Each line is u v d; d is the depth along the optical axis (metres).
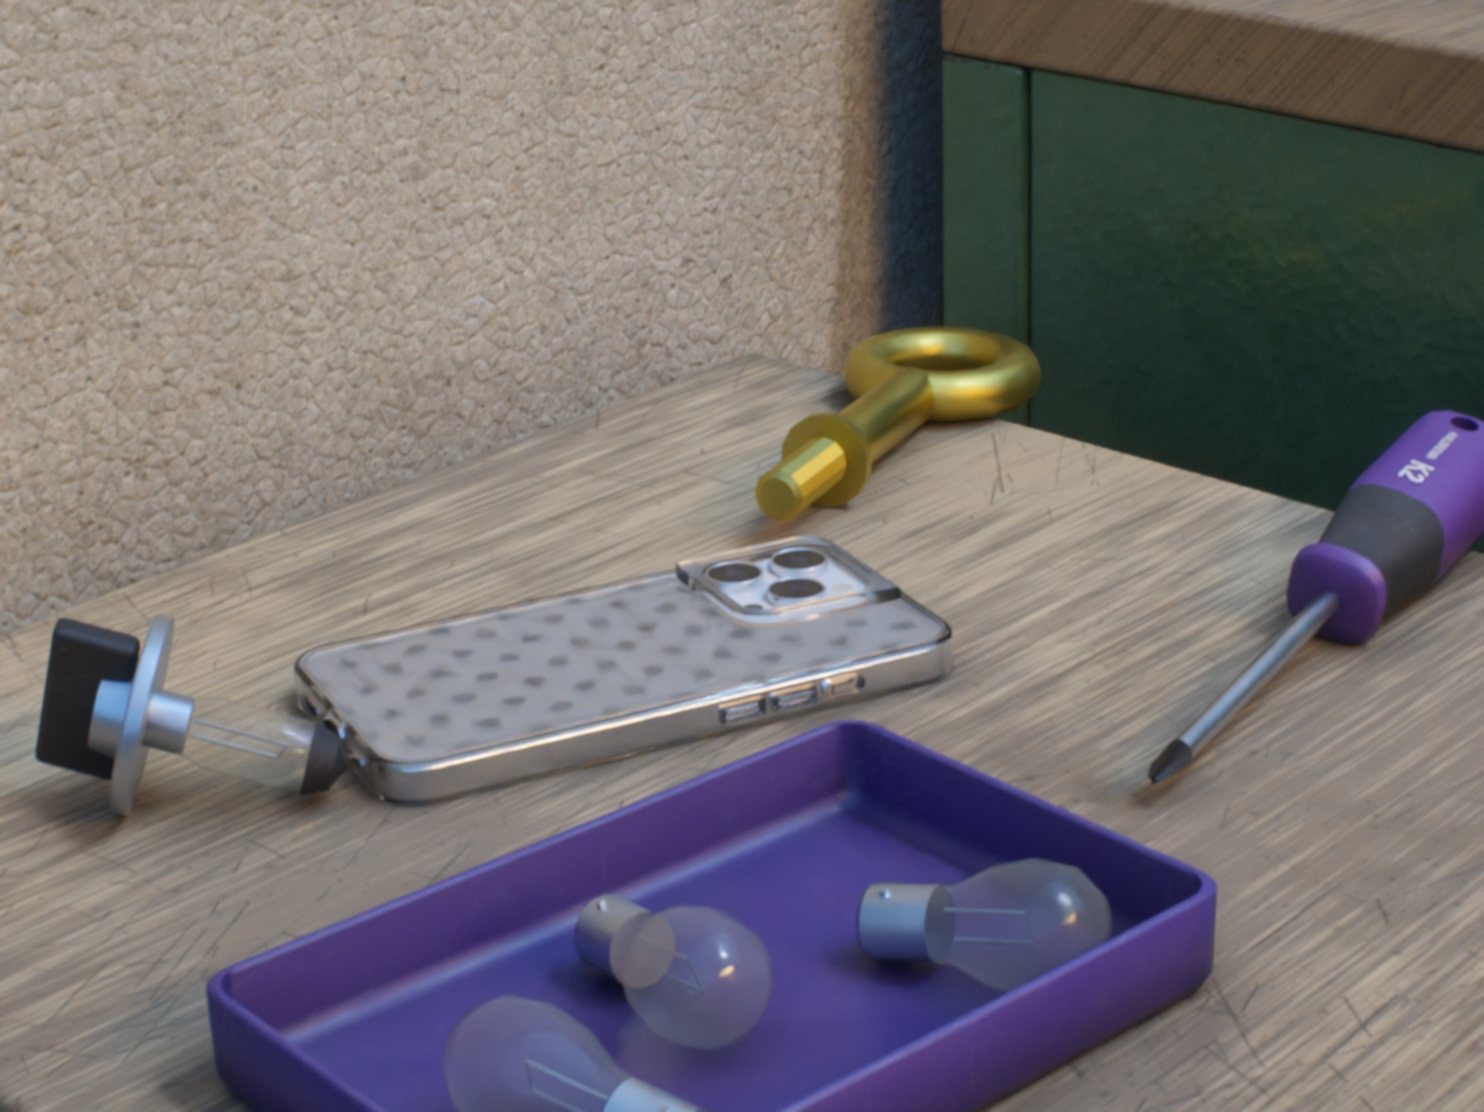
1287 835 0.634
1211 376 0.947
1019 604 0.756
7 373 0.776
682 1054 0.554
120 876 0.630
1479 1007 0.564
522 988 0.578
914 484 0.838
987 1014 0.529
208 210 0.815
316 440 0.865
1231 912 0.604
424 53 0.861
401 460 0.892
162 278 0.808
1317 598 0.718
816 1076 0.545
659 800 0.611
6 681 0.727
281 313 0.843
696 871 0.620
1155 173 0.940
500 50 0.883
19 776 0.677
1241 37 0.896
